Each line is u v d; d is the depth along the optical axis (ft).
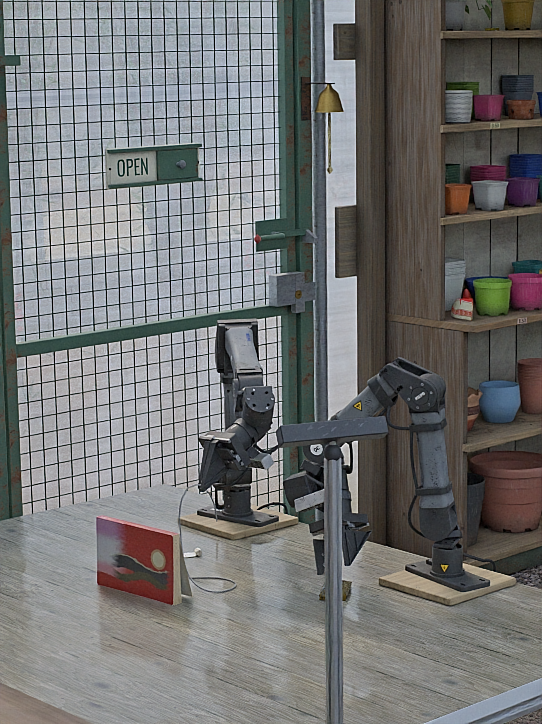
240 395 11.982
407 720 9.402
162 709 9.606
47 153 16.924
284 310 19.195
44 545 12.743
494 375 21.476
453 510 11.681
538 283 19.892
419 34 18.981
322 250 19.472
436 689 9.841
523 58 21.128
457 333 19.150
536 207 20.161
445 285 19.891
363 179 19.468
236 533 12.814
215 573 12.027
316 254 19.487
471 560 19.561
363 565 12.160
